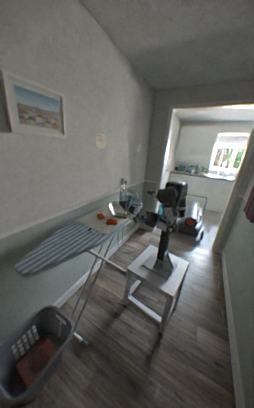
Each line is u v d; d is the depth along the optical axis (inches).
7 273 35.53
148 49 50.52
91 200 56.50
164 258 49.19
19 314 41.01
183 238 103.76
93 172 54.17
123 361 41.78
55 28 32.26
